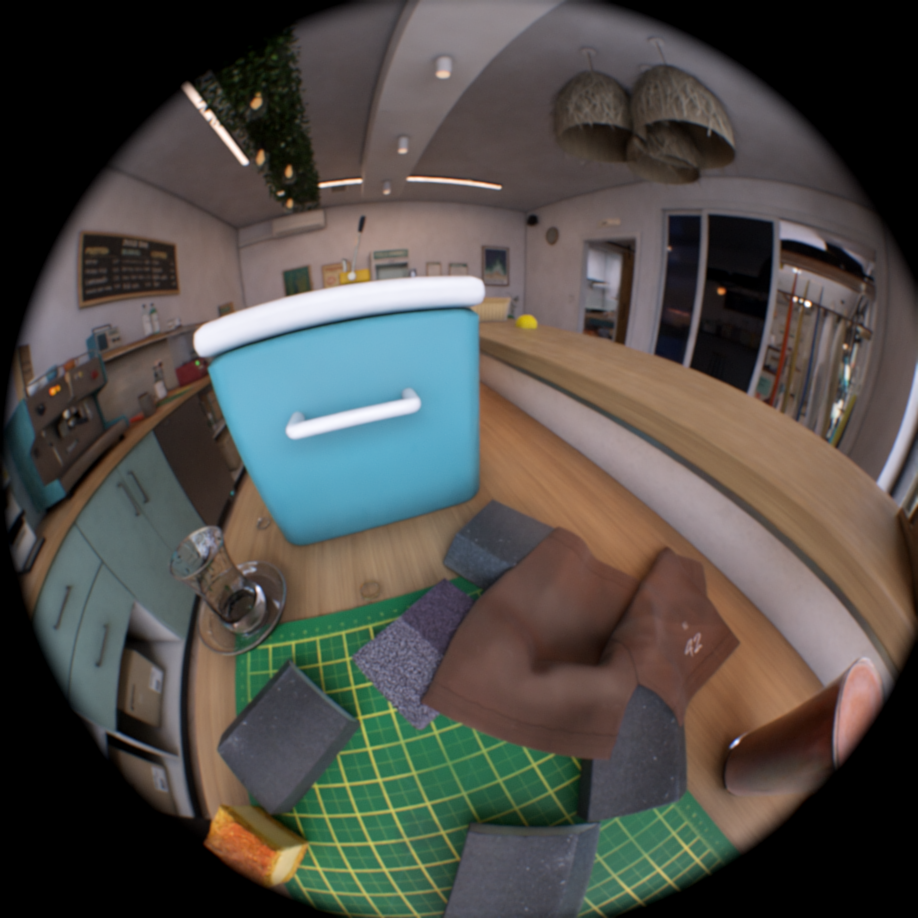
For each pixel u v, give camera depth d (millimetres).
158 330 1000
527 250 4205
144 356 967
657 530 284
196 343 131
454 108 972
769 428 194
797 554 105
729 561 212
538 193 2850
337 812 64
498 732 125
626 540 277
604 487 356
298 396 193
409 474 279
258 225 2317
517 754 116
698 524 251
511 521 272
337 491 253
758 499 137
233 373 158
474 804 84
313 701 121
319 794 73
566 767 103
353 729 120
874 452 413
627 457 343
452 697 135
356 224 3013
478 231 3773
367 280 1076
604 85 341
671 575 216
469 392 261
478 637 170
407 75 384
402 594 231
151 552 612
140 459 647
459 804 84
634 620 166
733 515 207
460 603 197
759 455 149
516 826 67
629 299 3944
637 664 136
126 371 785
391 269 3615
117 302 538
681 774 65
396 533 294
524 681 147
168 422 892
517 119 1115
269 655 159
